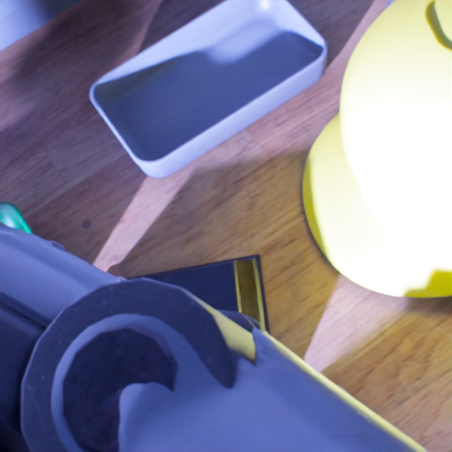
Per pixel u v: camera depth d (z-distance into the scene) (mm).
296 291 723
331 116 789
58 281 110
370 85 633
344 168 743
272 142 789
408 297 704
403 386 674
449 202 633
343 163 746
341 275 722
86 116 838
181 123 810
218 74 826
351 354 692
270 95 778
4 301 109
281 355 103
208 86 823
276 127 795
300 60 817
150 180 794
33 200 808
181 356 98
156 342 99
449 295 683
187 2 876
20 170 825
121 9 888
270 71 817
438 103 599
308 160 770
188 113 813
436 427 656
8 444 119
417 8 622
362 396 676
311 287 722
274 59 822
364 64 642
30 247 115
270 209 760
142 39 866
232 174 782
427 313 695
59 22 895
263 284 726
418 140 620
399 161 637
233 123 779
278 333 710
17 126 848
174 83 831
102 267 765
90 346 101
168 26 868
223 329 100
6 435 120
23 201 809
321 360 694
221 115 806
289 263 735
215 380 97
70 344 103
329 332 703
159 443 94
